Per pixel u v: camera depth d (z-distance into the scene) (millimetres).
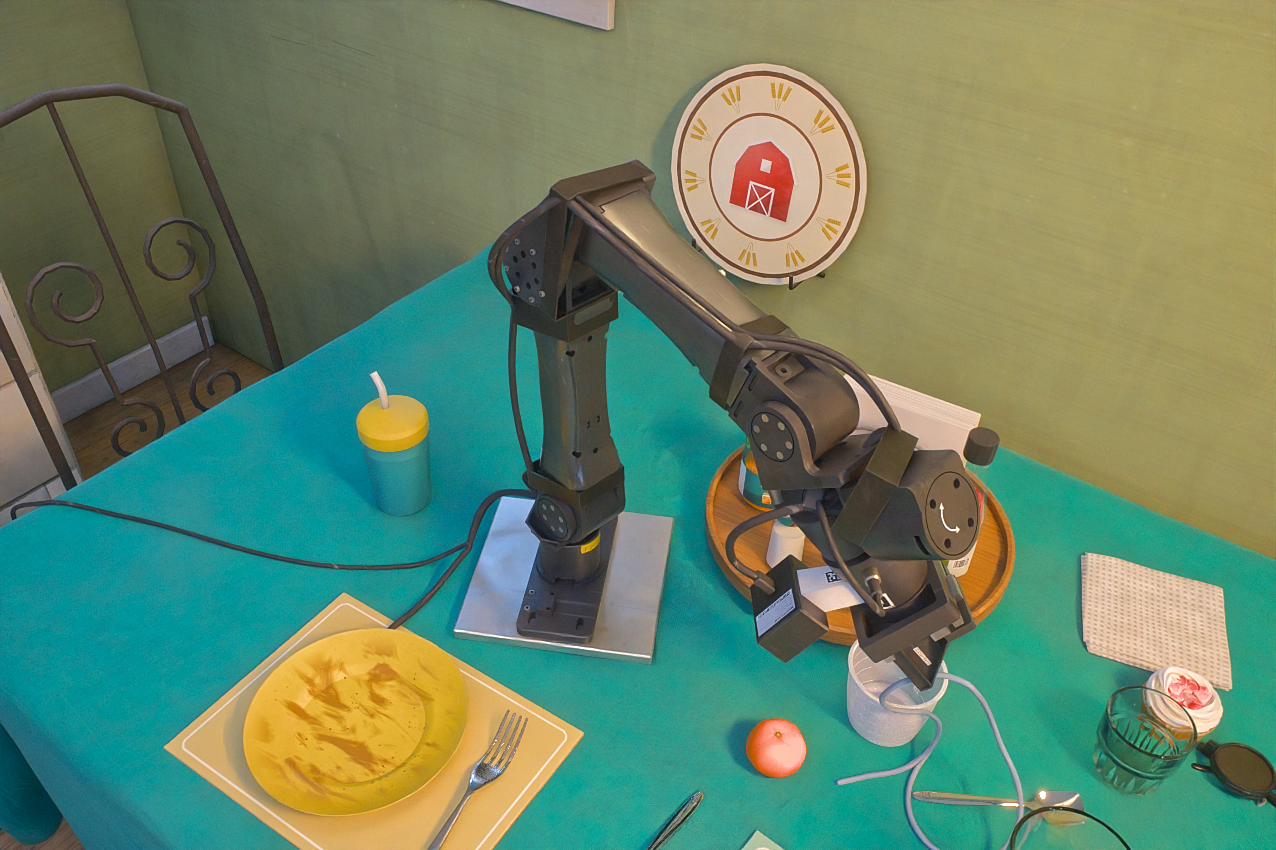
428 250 1977
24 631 1002
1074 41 1122
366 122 1895
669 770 911
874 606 680
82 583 1057
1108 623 1050
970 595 1046
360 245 2101
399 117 1834
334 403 1302
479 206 1827
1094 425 1337
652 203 770
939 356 1423
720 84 1391
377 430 1069
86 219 2274
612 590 1056
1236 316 1166
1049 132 1185
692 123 1438
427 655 974
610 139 1574
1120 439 1326
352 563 1091
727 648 1019
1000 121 1212
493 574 1068
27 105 1233
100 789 884
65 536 1106
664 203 1575
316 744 911
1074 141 1174
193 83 2163
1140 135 1130
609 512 982
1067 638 1043
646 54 1458
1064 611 1071
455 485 1191
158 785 874
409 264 2035
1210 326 1188
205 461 1207
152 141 2330
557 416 910
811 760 924
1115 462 1346
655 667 998
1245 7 1015
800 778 909
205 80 2131
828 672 1000
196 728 923
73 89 1271
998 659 1020
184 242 1422
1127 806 899
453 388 1334
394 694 955
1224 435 1243
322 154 2022
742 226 1455
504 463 1223
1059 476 1220
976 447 939
